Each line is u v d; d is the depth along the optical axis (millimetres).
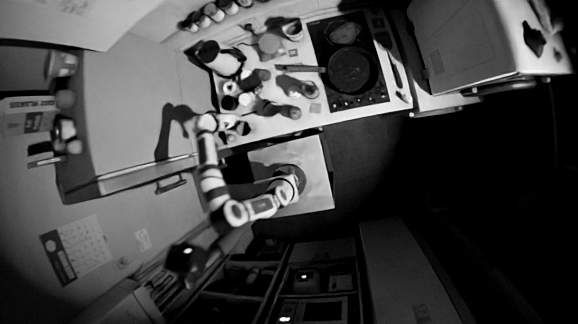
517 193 1329
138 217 1152
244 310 1298
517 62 234
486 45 314
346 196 1845
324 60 868
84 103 379
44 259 445
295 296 1258
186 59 876
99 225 844
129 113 544
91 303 606
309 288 1396
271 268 1744
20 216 371
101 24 277
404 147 1634
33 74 422
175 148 756
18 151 396
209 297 1400
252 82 942
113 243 907
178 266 358
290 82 931
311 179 1000
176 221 1505
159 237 1290
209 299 1408
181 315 1150
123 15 294
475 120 1381
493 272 614
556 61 161
